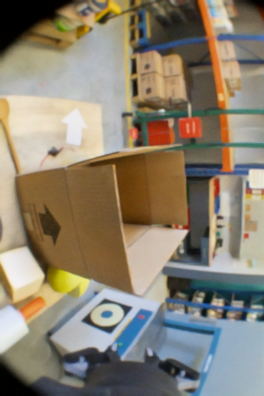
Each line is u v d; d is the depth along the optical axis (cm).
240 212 357.7
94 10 87.8
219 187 354.8
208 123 336.0
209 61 284.0
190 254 403.6
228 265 347.6
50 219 40.5
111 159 67.9
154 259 49.7
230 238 377.8
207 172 253.6
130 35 223.8
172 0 188.0
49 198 38.6
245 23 237.1
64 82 142.7
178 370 16.0
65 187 35.6
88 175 31.8
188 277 354.9
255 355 150.7
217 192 355.2
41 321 129.0
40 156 51.1
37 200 40.9
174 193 64.3
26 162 46.5
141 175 65.5
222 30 198.1
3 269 35.3
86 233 36.5
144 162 63.7
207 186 368.9
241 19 235.9
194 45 294.5
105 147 212.5
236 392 111.5
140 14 202.2
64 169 34.5
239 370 137.3
